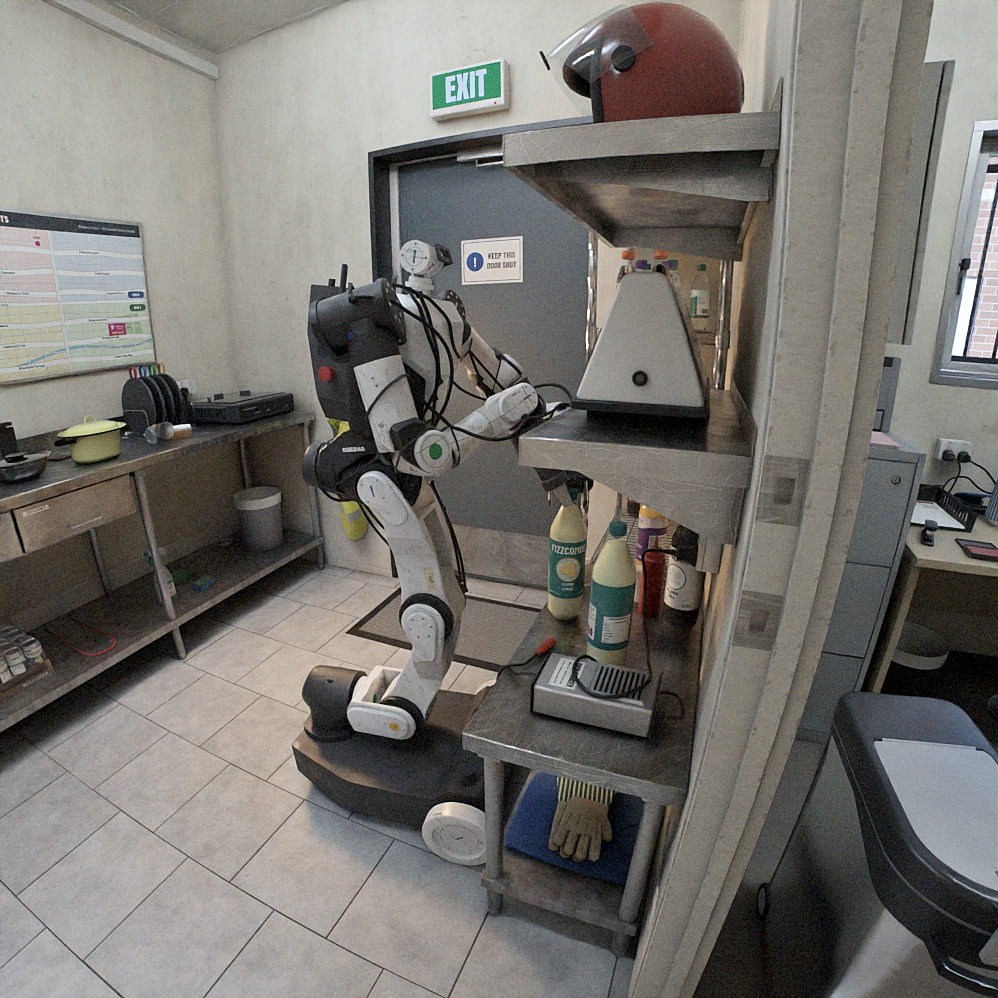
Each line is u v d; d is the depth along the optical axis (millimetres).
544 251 2210
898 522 1327
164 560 2615
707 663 909
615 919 985
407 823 1365
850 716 826
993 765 682
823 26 363
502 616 2507
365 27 2012
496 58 1869
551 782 1344
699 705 921
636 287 714
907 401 1706
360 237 2362
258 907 1143
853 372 434
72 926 1045
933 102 542
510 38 1822
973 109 1356
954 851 562
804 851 900
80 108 1837
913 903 567
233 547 2827
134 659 2134
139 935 1044
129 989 934
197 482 2773
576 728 935
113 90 1939
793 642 534
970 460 1577
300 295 2593
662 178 594
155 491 2528
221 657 2182
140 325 2292
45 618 2030
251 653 2218
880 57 347
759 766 595
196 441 2102
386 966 1026
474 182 2221
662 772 823
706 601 1282
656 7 578
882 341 425
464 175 2227
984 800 627
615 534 997
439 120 2030
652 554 1243
